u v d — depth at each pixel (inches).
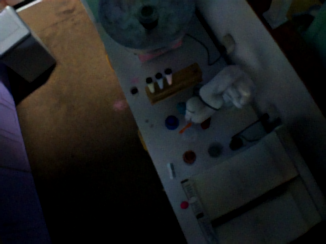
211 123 66.97
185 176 62.30
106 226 85.70
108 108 107.34
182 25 71.90
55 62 122.09
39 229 81.48
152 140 68.77
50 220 90.66
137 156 95.72
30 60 111.68
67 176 97.78
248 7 51.94
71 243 84.98
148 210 85.37
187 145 65.91
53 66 122.21
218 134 65.16
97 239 83.99
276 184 37.80
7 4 138.60
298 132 48.43
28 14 139.53
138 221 84.24
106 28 73.79
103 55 119.00
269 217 35.61
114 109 106.56
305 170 38.86
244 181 39.56
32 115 113.28
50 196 95.24
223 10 64.94
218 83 52.19
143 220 84.04
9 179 82.50
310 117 42.43
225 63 73.54
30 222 79.24
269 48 49.63
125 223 84.86
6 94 111.23
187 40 79.73
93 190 93.15
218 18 70.29
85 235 85.53
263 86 58.38
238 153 43.83
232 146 62.65
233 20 61.51
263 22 47.68
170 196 60.81
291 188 38.31
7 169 84.17
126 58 81.86
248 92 51.38
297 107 46.07
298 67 41.93
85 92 112.88
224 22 67.36
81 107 110.15
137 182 91.11
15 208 76.71
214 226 37.79
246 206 39.23
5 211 71.49
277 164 40.95
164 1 78.08
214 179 41.07
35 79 121.19
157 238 79.89
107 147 99.94
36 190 97.45
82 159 99.80
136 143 98.15
